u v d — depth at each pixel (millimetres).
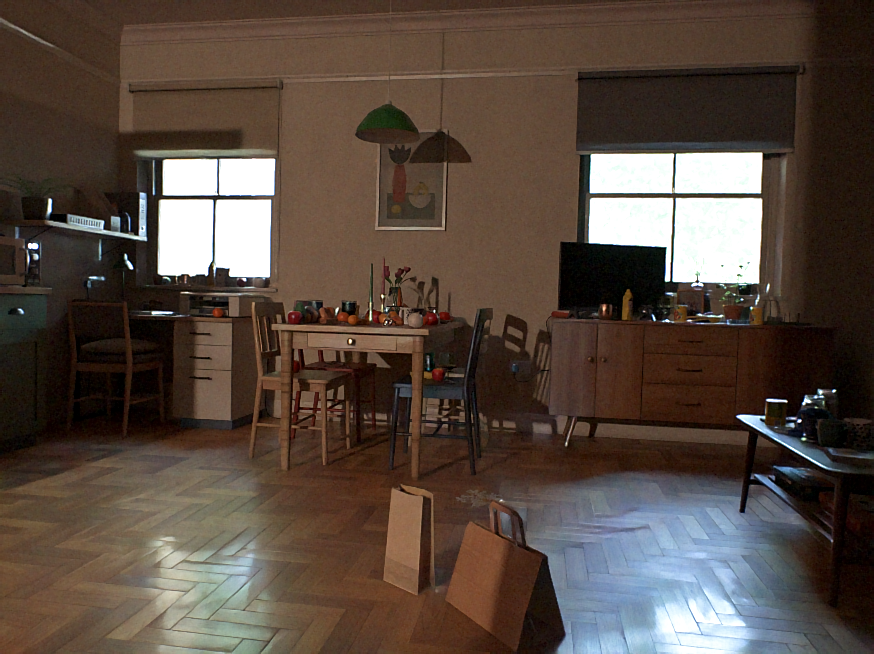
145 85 4770
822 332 3714
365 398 4634
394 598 1909
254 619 1763
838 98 4063
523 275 4421
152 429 4199
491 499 2892
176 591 1916
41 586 1924
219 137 4728
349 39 4561
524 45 4366
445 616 1809
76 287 4481
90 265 4613
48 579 1972
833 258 4100
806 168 4108
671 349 3853
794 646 1698
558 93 4341
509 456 3726
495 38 4396
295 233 4676
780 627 1799
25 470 3161
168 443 3817
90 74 4547
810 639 1737
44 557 2134
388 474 3269
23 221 3808
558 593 1972
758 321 3787
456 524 2561
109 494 2821
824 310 4119
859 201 4064
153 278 4900
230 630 1701
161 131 4801
